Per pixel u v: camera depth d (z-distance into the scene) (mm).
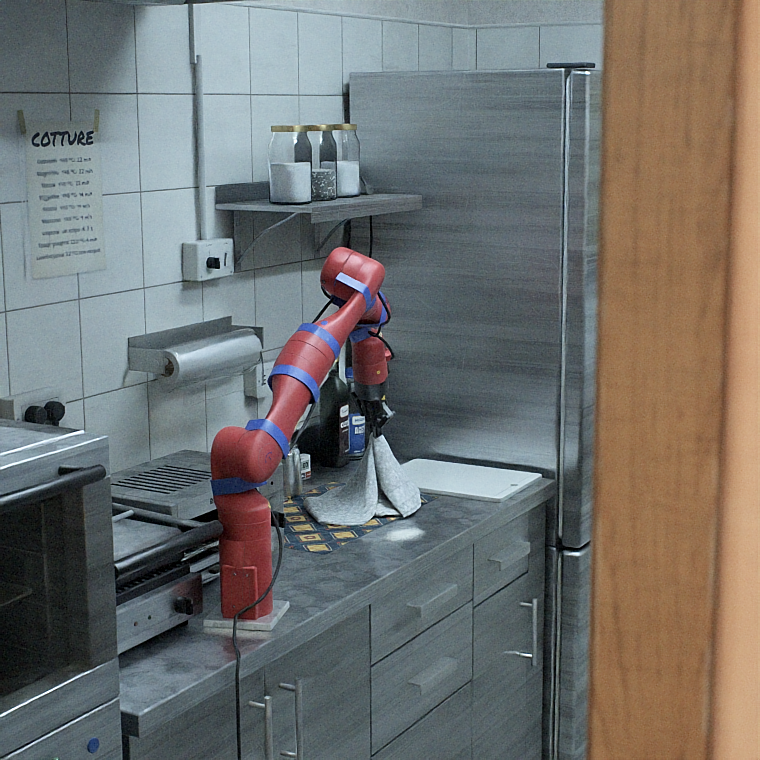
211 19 3117
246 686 2398
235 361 3130
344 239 3683
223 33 3159
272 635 2430
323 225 3589
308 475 3452
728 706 749
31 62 2656
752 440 718
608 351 736
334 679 2652
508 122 3376
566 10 4019
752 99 690
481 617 3198
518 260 3422
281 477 2843
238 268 3279
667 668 749
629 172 714
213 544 2665
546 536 3507
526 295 3427
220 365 3083
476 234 3467
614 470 745
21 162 2654
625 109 710
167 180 3036
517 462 3514
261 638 2416
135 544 2368
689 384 717
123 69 2882
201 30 3090
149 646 2382
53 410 2701
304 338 2532
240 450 2409
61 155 2745
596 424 760
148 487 2664
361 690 2746
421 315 3582
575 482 3443
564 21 4027
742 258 706
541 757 3618
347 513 3134
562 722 3570
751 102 691
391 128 3537
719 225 696
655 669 752
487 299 3481
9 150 2628
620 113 712
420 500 3221
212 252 3118
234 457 2417
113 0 2758
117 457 2974
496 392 3511
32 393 2690
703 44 685
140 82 2931
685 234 705
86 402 2875
